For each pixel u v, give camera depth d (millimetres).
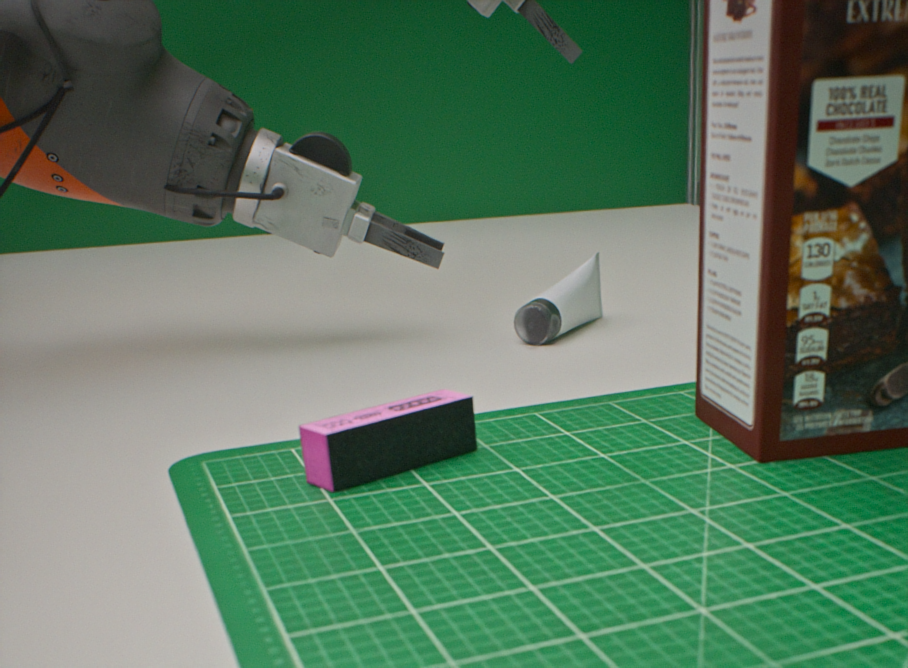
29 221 1576
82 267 1422
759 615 429
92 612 465
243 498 580
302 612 450
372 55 1583
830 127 522
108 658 426
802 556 478
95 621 457
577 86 1662
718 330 621
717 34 566
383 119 1622
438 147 1655
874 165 534
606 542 503
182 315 1081
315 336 961
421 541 514
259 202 838
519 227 1593
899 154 534
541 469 600
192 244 1587
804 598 441
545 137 1683
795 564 471
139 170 805
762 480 568
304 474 611
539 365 827
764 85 522
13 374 880
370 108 1612
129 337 994
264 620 445
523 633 424
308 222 847
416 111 1627
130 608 467
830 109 519
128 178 809
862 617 424
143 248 1571
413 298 1108
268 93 1574
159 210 840
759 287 559
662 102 1699
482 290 1132
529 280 1174
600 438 646
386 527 532
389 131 1631
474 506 553
